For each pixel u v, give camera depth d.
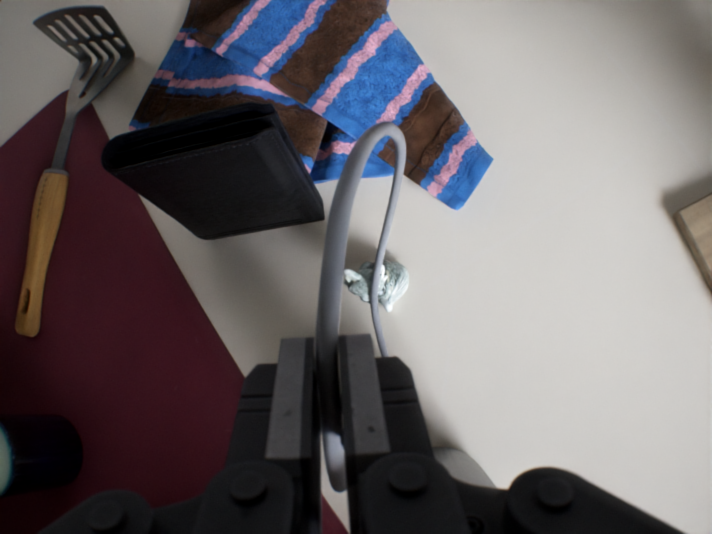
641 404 0.289
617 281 0.311
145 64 0.414
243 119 0.242
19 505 0.324
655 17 0.357
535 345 0.309
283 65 0.356
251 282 0.347
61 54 0.439
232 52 0.362
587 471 0.284
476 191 0.340
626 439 0.285
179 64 0.397
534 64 0.359
